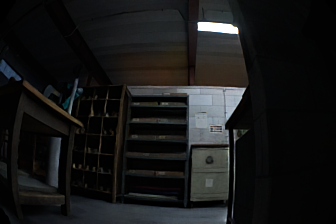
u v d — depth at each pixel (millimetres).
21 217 564
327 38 382
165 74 4798
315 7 284
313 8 301
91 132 3035
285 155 520
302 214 431
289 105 574
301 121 552
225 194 2538
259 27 704
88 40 3426
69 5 2366
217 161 2724
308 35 425
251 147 924
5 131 3091
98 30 3166
